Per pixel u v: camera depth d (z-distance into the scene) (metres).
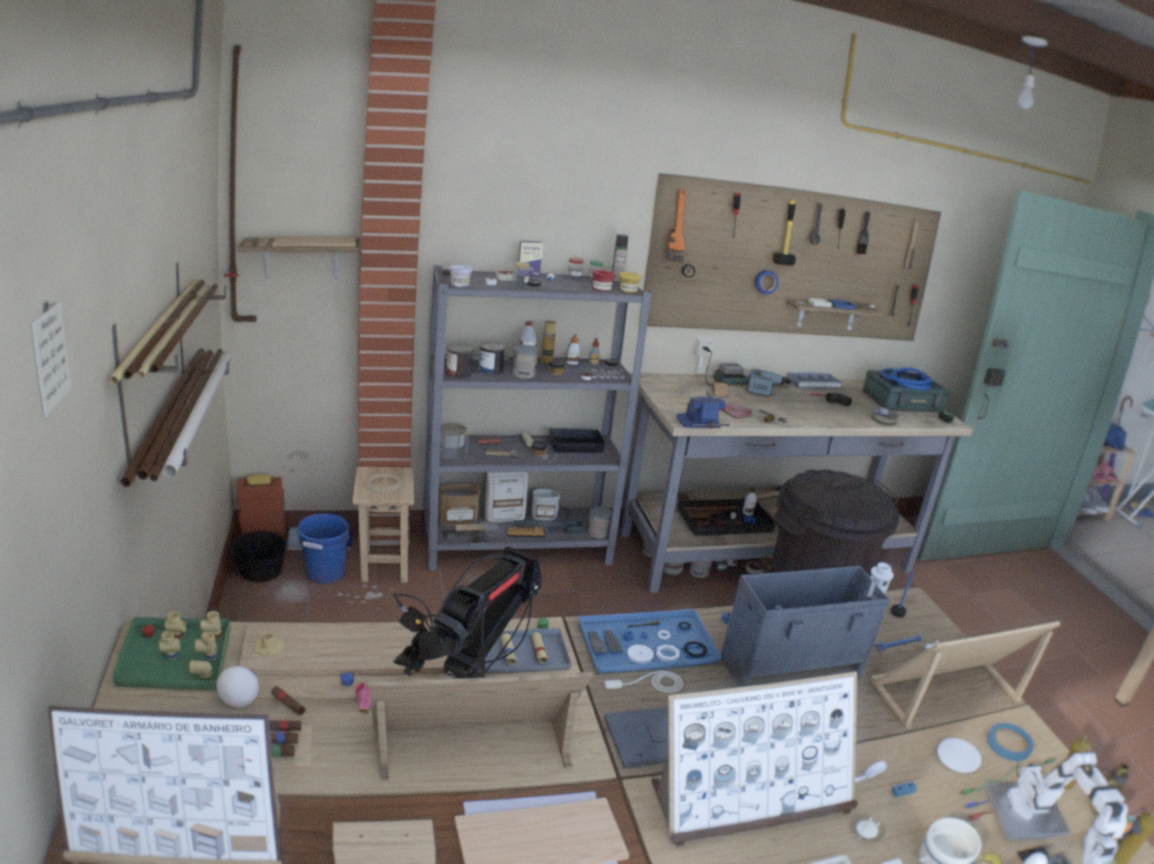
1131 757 2.721
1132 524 4.778
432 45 3.078
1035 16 2.257
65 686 1.488
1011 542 4.271
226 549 3.518
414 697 1.558
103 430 1.842
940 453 3.776
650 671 2.021
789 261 3.722
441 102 3.188
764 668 1.932
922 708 1.925
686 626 2.208
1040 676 3.250
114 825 1.263
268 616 3.248
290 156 3.149
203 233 2.928
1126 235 3.559
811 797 1.580
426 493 3.924
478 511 3.994
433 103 3.183
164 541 2.428
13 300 1.283
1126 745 2.792
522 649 2.055
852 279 3.902
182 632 1.906
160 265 2.335
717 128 3.465
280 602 3.349
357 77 3.071
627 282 3.383
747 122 3.478
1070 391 3.898
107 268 1.826
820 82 3.456
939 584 3.958
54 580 1.483
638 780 1.667
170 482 2.529
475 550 3.919
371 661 1.914
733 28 3.279
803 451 3.567
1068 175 3.900
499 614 1.848
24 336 1.344
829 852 1.488
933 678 2.043
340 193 3.261
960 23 3.364
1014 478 4.058
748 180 3.597
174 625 1.878
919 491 4.610
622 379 3.578
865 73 3.473
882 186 3.737
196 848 1.295
